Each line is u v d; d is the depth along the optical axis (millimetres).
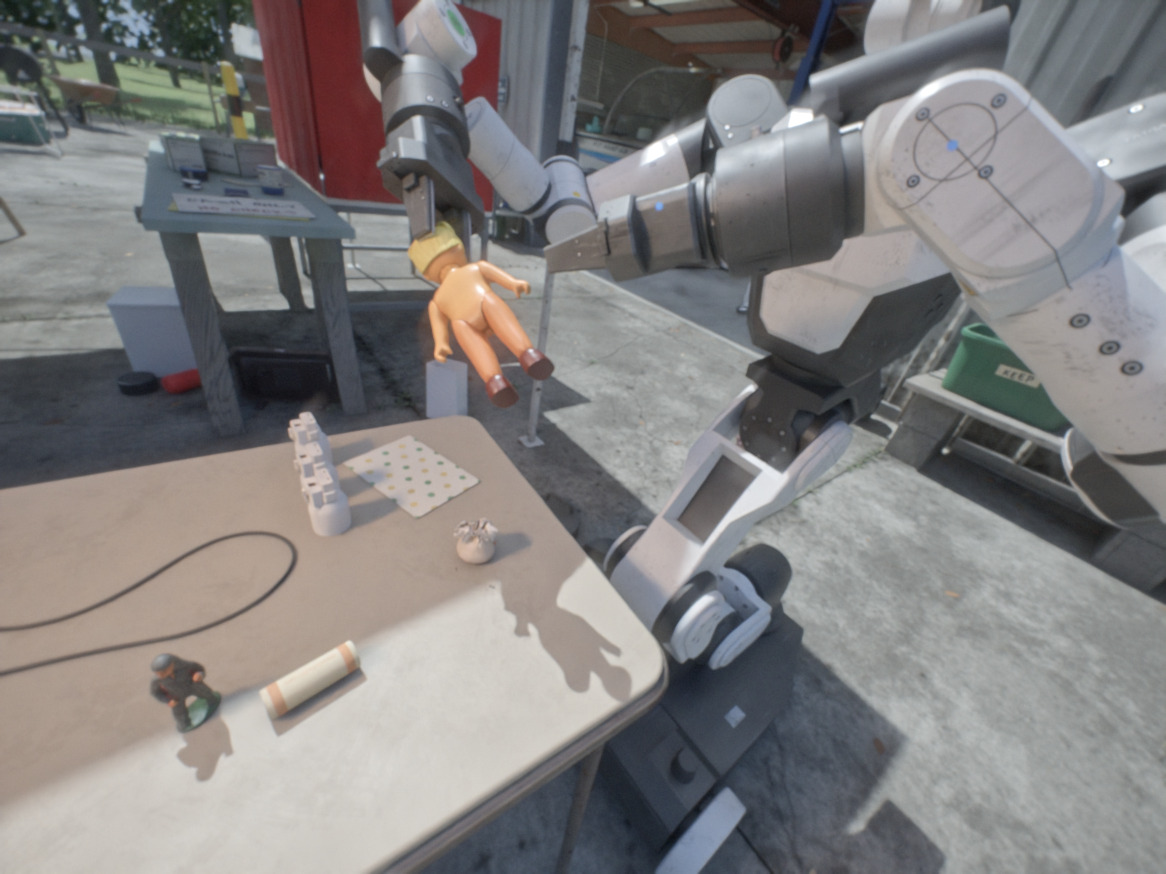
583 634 482
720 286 5645
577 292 4305
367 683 405
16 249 2920
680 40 11719
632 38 11362
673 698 1004
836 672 1324
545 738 392
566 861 748
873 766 1119
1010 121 221
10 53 6251
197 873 292
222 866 297
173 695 338
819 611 1507
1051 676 1442
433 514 592
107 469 1506
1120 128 388
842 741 1158
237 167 1978
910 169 241
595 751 551
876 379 739
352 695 395
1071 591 1813
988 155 228
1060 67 2100
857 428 2779
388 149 428
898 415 2903
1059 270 239
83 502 516
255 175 2075
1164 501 276
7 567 439
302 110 2148
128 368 2014
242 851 304
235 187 1801
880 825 1015
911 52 257
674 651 753
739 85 625
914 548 1876
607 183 682
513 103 5345
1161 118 371
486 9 5412
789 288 592
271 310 2790
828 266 535
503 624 476
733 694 1035
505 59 5314
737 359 3471
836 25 8048
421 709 395
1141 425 254
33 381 1827
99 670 379
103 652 391
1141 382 246
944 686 1345
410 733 378
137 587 444
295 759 351
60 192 4209
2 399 1706
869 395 761
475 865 849
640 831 872
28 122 5784
